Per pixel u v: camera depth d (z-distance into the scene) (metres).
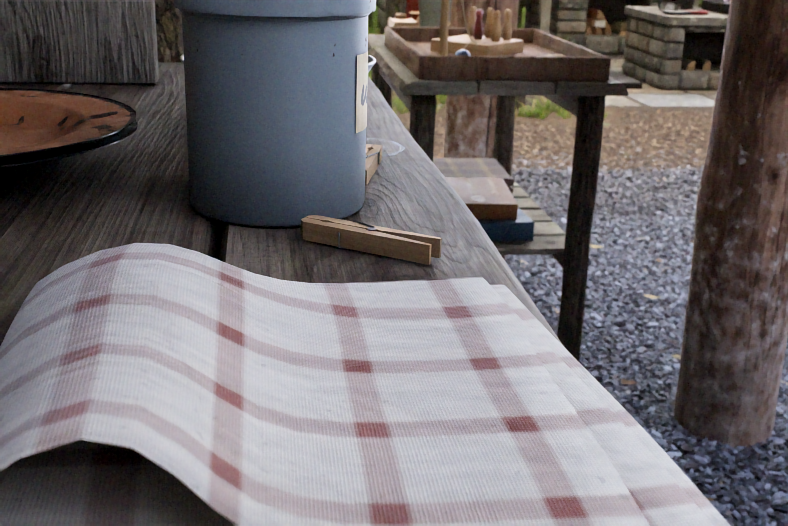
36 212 0.512
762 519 1.806
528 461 0.274
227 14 0.458
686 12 6.556
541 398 0.312
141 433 0.219
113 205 0.529
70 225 0.492
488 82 2.046
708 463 2.019
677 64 6.597
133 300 0.307
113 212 0.516
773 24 1.803
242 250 0.462
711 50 7.049
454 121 3.391
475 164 2.813
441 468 0.269
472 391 0.315
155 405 0.239
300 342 0.335
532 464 0.272
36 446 0.206
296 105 0.476
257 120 0.476
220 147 0.487
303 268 0.441
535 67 2.074
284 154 0.482
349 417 0.294
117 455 0.270
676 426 2.139
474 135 3.366
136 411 0.228
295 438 0.276
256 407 0.284
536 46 2.578
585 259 2.262
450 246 0.477
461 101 3.350
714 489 1.905
